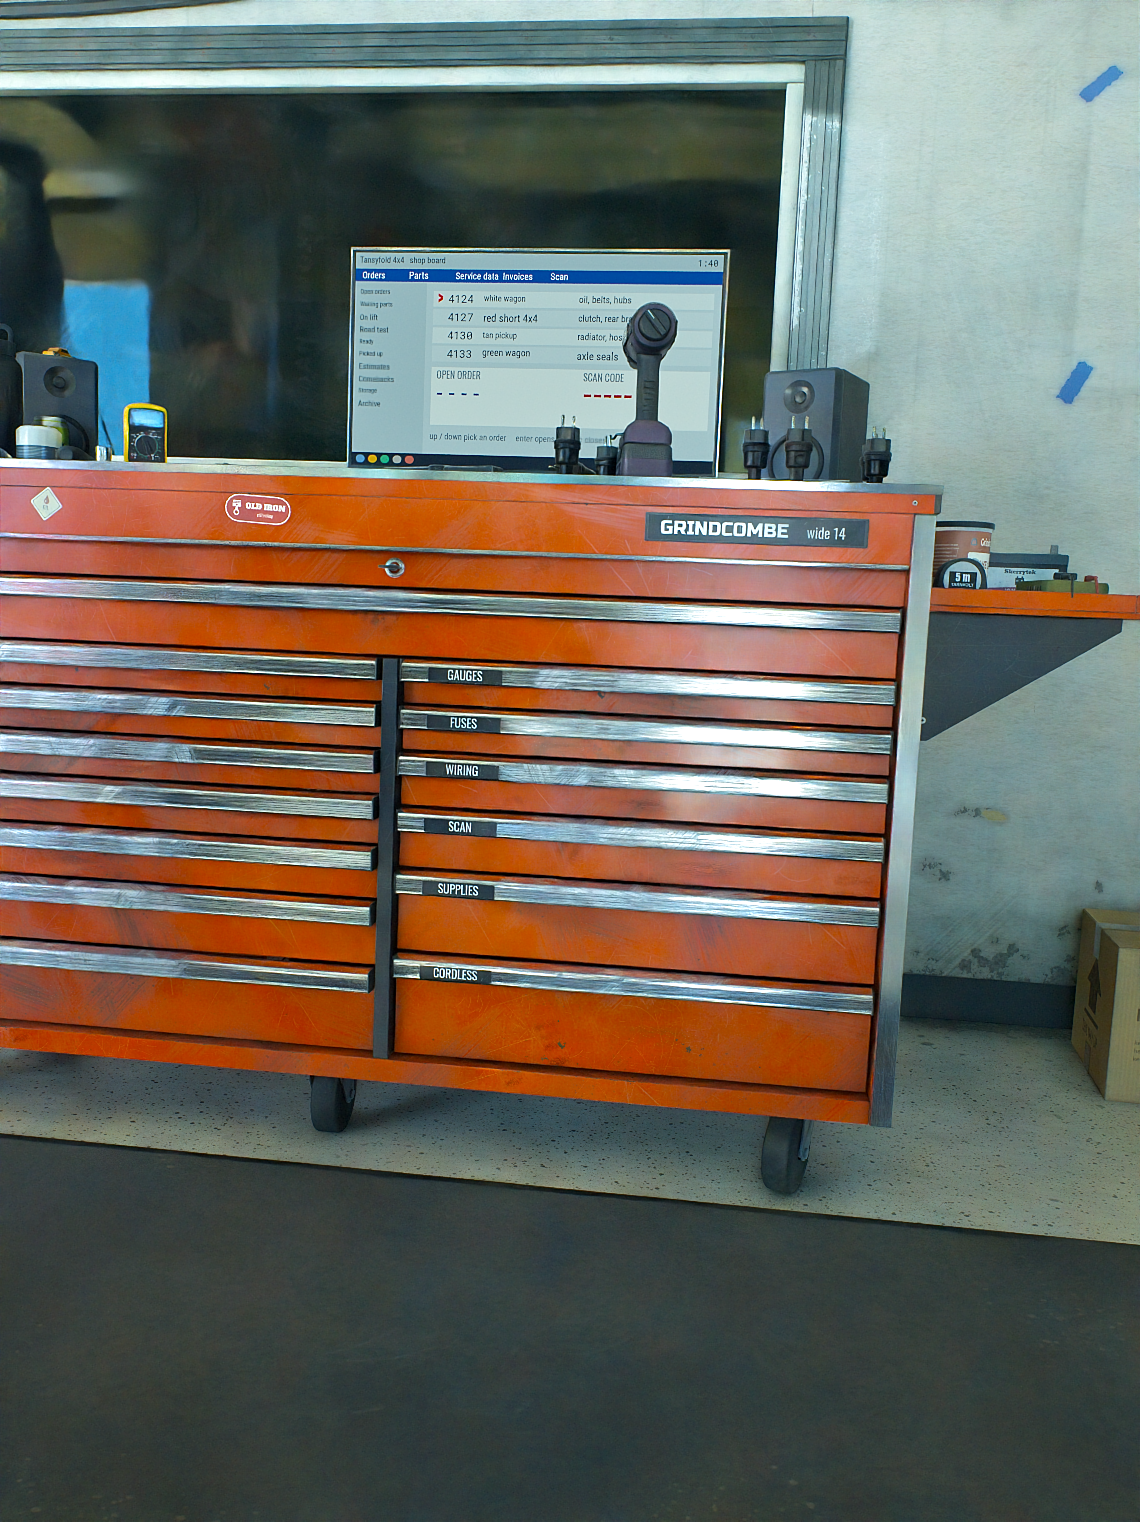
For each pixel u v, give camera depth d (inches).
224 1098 88.38
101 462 74.56
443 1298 63.51
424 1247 68.51
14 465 75.26
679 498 70.57
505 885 74.63
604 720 72.90
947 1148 85.07
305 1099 88.82
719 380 93.93
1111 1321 64.01
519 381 95.76
